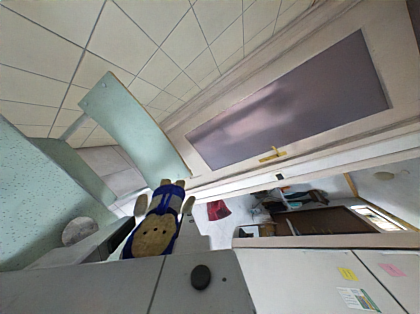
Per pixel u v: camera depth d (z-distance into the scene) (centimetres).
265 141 85.2
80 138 65.2
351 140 65.6
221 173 107.3
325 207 339.8
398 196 211.9
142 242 6.5
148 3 26.6
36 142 33.3
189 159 110.6
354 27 51.4
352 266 83.0
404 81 54.1
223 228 150.5
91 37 27.9
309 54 58.8
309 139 75.3
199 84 65.4
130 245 6.4
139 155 32.5
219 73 63.7
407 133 55.5
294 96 69.1
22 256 10.4
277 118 76.6
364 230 247.4
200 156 106.3
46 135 51.8
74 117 49.0
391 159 62.0
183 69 49.8
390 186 214.1
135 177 93.5
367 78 58.0
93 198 16.3
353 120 66.4
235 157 97.8
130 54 35.1
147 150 31.3
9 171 12.2
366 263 81.5
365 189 285.2
